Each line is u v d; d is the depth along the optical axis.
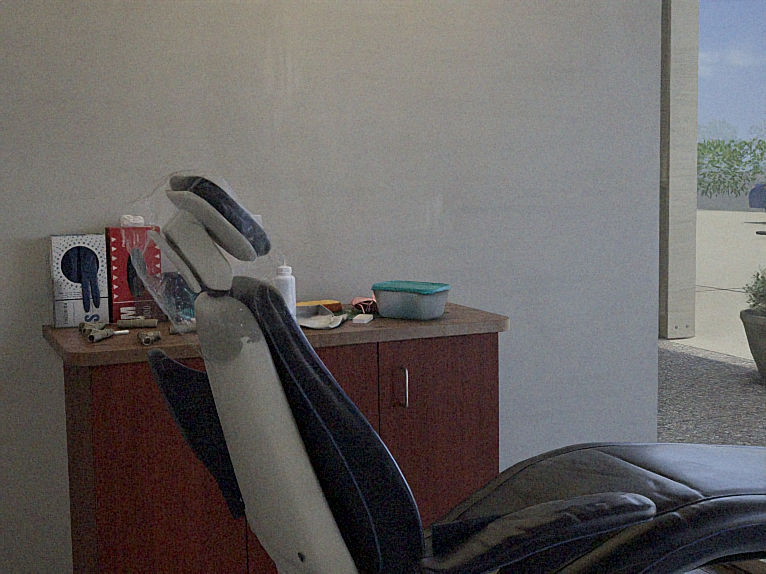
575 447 2.318
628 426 3.821
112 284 3.024
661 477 2.079
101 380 2.636
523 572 1.747
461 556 1.633
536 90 3.567
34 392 3.064
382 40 3.354
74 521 3.056
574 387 3.724
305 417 1.706
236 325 1.688
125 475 2.679
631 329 3.789
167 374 2.034
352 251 3.380
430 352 2.957
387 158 3.395
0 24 2.945
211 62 3.165
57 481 3.109
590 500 1.724
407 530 1.686
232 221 1.698
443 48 3.432
